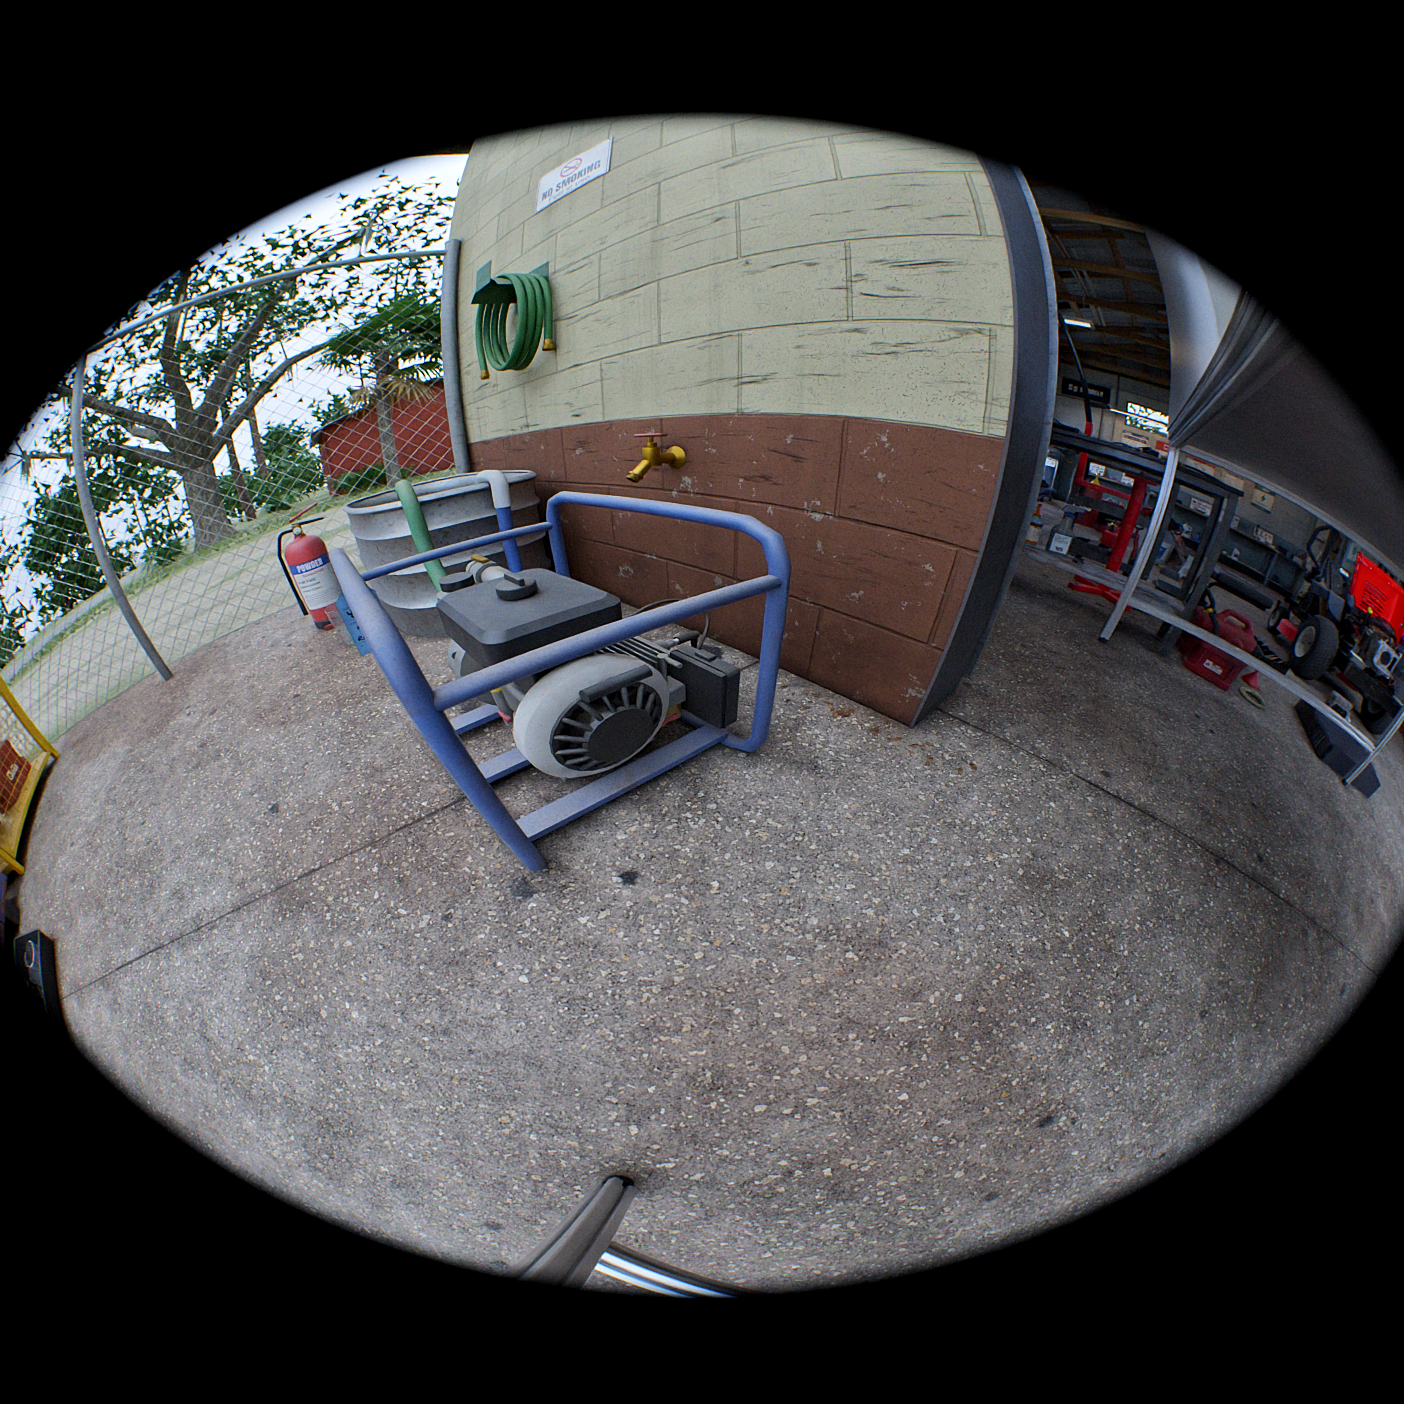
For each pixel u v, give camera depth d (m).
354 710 0.846
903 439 0.488
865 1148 0.207
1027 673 0.956
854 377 0.458
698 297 0.471
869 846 0.584
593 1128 0.245
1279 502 2.628
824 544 0.702
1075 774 0.672
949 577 0.582
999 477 0.433
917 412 0.444
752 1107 0.276
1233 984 0.227
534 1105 0.265
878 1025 0.359
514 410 1.053
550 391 0.895
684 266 0.418
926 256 0.219
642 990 0.413
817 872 0.553
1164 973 0.310
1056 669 0.976
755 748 0.708
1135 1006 0.284
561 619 0.479
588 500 0.626
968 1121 0.212
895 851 0.574
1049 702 0.857
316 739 0.763
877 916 0.489
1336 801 0.424
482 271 0.511
